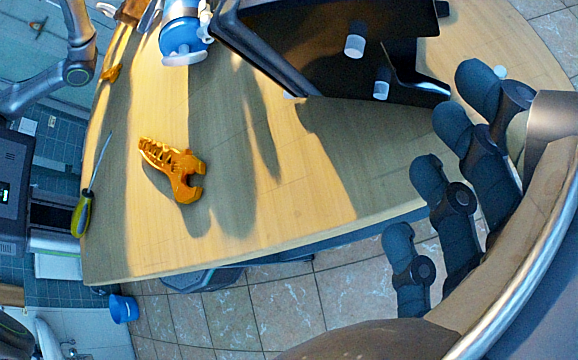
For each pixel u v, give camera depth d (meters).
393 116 0.160
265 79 0.222
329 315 0.979
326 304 0.997
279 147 0.201
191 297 1.383
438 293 0.785
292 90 0.183
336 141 0.178
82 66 0.513
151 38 0.398
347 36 0.104
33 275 1.205
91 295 1.589
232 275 1.122
